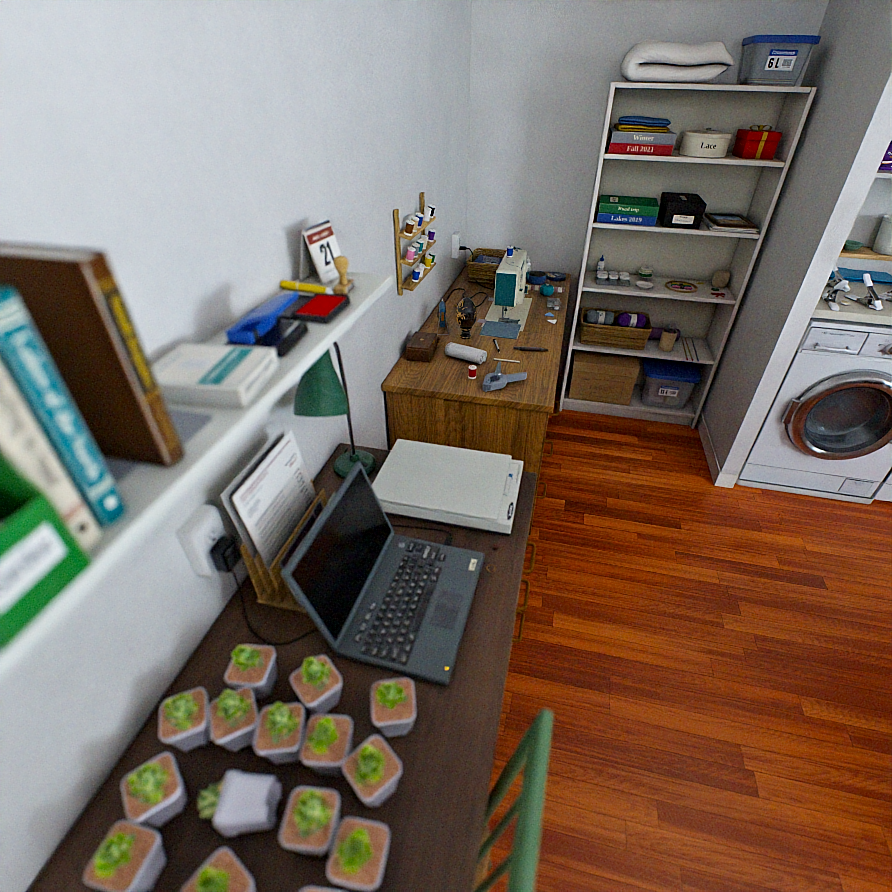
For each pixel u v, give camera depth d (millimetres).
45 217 561
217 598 994
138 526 504
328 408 1028
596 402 2902
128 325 480
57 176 566
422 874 674
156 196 707
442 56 1901
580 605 1889
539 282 2605
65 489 440
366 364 1604
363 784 702
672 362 2854
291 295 815
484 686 888
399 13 1443
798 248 1919
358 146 1315
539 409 1667
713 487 2441
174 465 574
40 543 403
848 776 1420
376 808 736
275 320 858
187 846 695
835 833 1309
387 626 958
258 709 851
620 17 2112
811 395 2096
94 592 702
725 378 2535
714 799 1375
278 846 697
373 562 1057
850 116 1661
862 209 2306
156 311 739
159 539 813
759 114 2186
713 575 2006
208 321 853
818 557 2085
